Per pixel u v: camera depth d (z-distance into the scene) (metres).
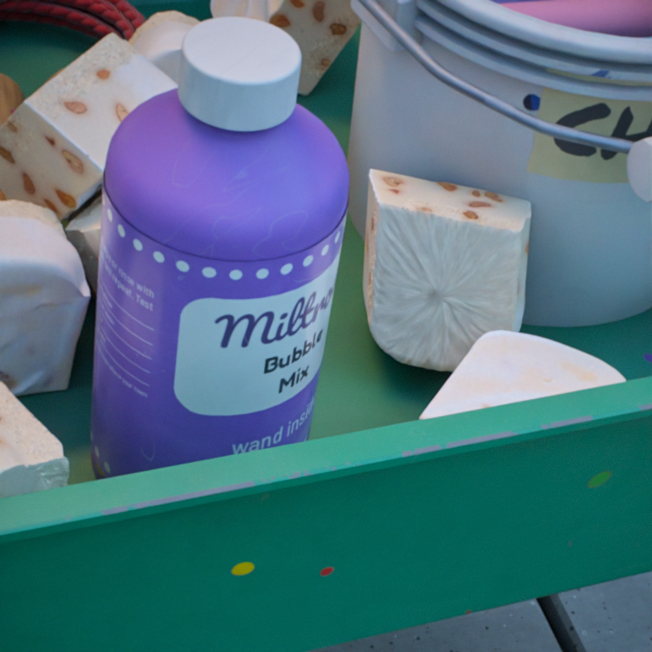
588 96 0.609
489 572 0.562
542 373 0.613
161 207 0.497
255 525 0.491
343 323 0.673
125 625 0.507
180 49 0.657
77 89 0.606
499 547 0.552
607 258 0.667
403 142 0.659
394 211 0.617
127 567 0.484
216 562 0.498
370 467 0.475
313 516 0.498
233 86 0.484
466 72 0.619
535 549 0.562
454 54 0.618
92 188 0.623
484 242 0.618
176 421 0.545
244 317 0.517
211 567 0.499
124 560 0.480
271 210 0.498
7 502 0.444
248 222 0.496
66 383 0.623
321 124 0.528
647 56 0.593
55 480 0.537
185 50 0.490
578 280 0.672
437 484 0.509
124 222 0.508
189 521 0.477
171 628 0.517
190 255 0.500
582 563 0.581
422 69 0.633
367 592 0.544
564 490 0.539
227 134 0.497
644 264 0.679
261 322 0.520
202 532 0.484
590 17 0.692
